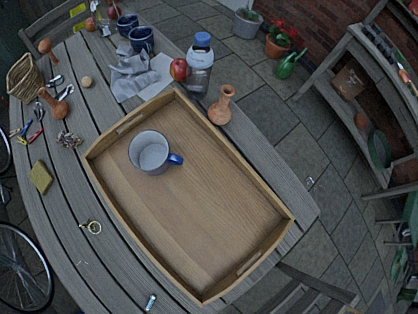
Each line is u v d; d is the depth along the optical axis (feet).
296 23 4.407
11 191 2.955
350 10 2.603
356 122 3.648
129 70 1.543
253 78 4.861
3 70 2.802
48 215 1.149
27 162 1.236
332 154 4.355
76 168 1.305
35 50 1.824
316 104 4.873
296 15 4.183
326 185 4.031
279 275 3.209
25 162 1.232
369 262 3.305
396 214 3.935
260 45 5.467
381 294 2.760
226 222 1.280
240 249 1.218
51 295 1.927
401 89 1.749
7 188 2.973
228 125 1.572
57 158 1.305
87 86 1.514
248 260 1.142
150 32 1.665
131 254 1.148
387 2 1.444
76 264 1.033
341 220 3.742
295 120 4.550
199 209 1.294
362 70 2.874
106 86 1.592
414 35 1.306
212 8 6.087
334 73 4.428
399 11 1.305
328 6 3.078
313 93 5.015
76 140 1.357
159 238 1.192
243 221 1.293
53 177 1.234
